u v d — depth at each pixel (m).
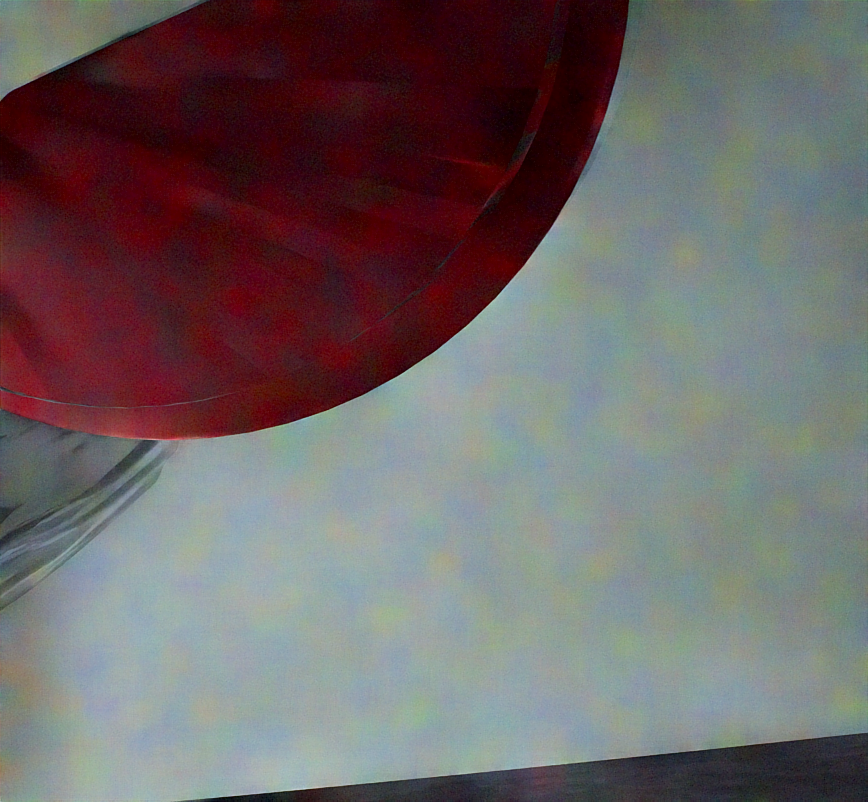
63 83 0.205
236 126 0.206
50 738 0.486
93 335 0.216
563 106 0.213
